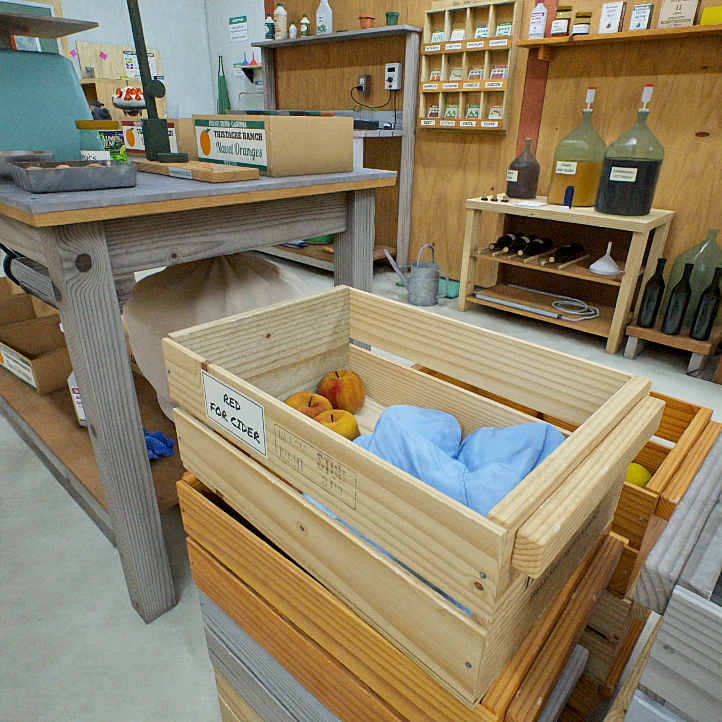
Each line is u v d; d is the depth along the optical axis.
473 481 0.509
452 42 2.806
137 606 1.084
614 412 0.452
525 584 0.399
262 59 3.804
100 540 1.291
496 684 0.419
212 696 0.950
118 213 0.754
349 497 0.424
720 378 2.111
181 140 1.293
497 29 2.678
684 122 2.285
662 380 2.147
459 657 0.387
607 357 2.347
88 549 1.264
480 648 0.367
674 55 2.237
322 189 1.028
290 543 0.522
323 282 3.330
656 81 2.309
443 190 3.213
